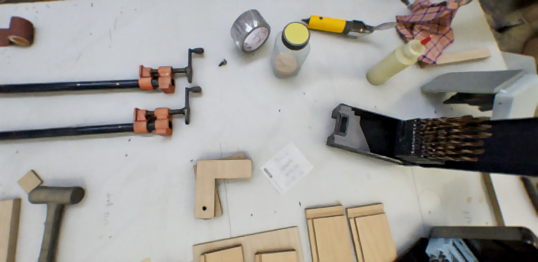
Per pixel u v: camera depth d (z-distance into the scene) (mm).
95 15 624
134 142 545
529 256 409
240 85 594
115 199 512
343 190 542
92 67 587
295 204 529
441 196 549
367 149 555
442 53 623
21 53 587
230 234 506
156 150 543
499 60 652
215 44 620
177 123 562
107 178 522
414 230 527
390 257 499
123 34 614
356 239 505
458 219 538
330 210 517
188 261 489
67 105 559
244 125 569
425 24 632
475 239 469
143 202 514
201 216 477
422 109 603
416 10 662
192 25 631
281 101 589
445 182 558
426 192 550
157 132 512
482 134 384
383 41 649
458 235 458
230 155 549
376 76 578
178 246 495
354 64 626
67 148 534
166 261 487
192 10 643
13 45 591
